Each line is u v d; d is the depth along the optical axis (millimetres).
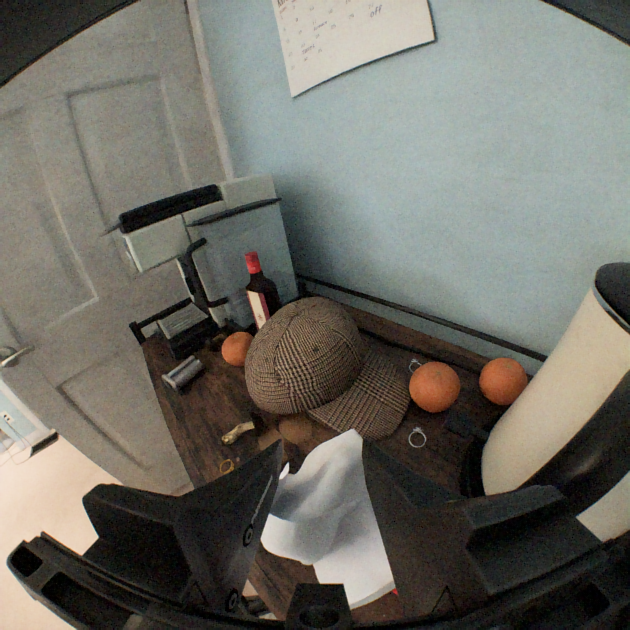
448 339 398
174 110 537
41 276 451
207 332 470
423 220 338
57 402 537
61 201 435
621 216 127
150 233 345
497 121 190
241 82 453
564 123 135
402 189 338
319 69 306
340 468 143
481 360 310
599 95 90
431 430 245
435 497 53
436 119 243
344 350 273
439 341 367
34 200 386
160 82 482
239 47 390
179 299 749
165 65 459
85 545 645
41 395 498
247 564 58
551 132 151
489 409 242
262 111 461
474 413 245
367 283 496
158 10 357
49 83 292
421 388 252
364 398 276
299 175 488
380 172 351
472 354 325
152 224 346
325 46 272
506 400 221
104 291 583
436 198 304
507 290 280
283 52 328
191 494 58
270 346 284
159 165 578
